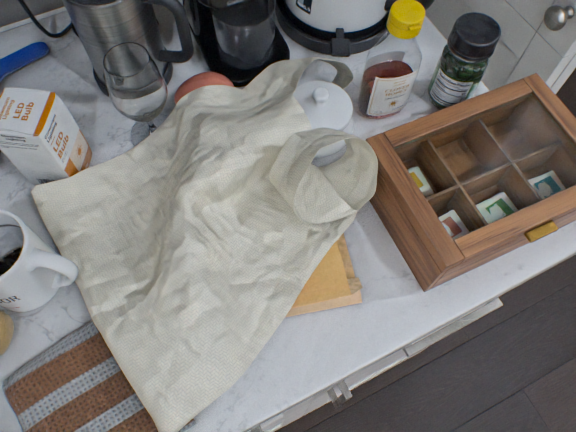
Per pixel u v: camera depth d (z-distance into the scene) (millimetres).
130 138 644
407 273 571
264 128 535
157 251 540
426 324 546
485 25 573
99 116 658
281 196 570
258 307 520
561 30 715
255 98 624
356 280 537
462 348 1442
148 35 597
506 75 863
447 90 632
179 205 511
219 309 493
